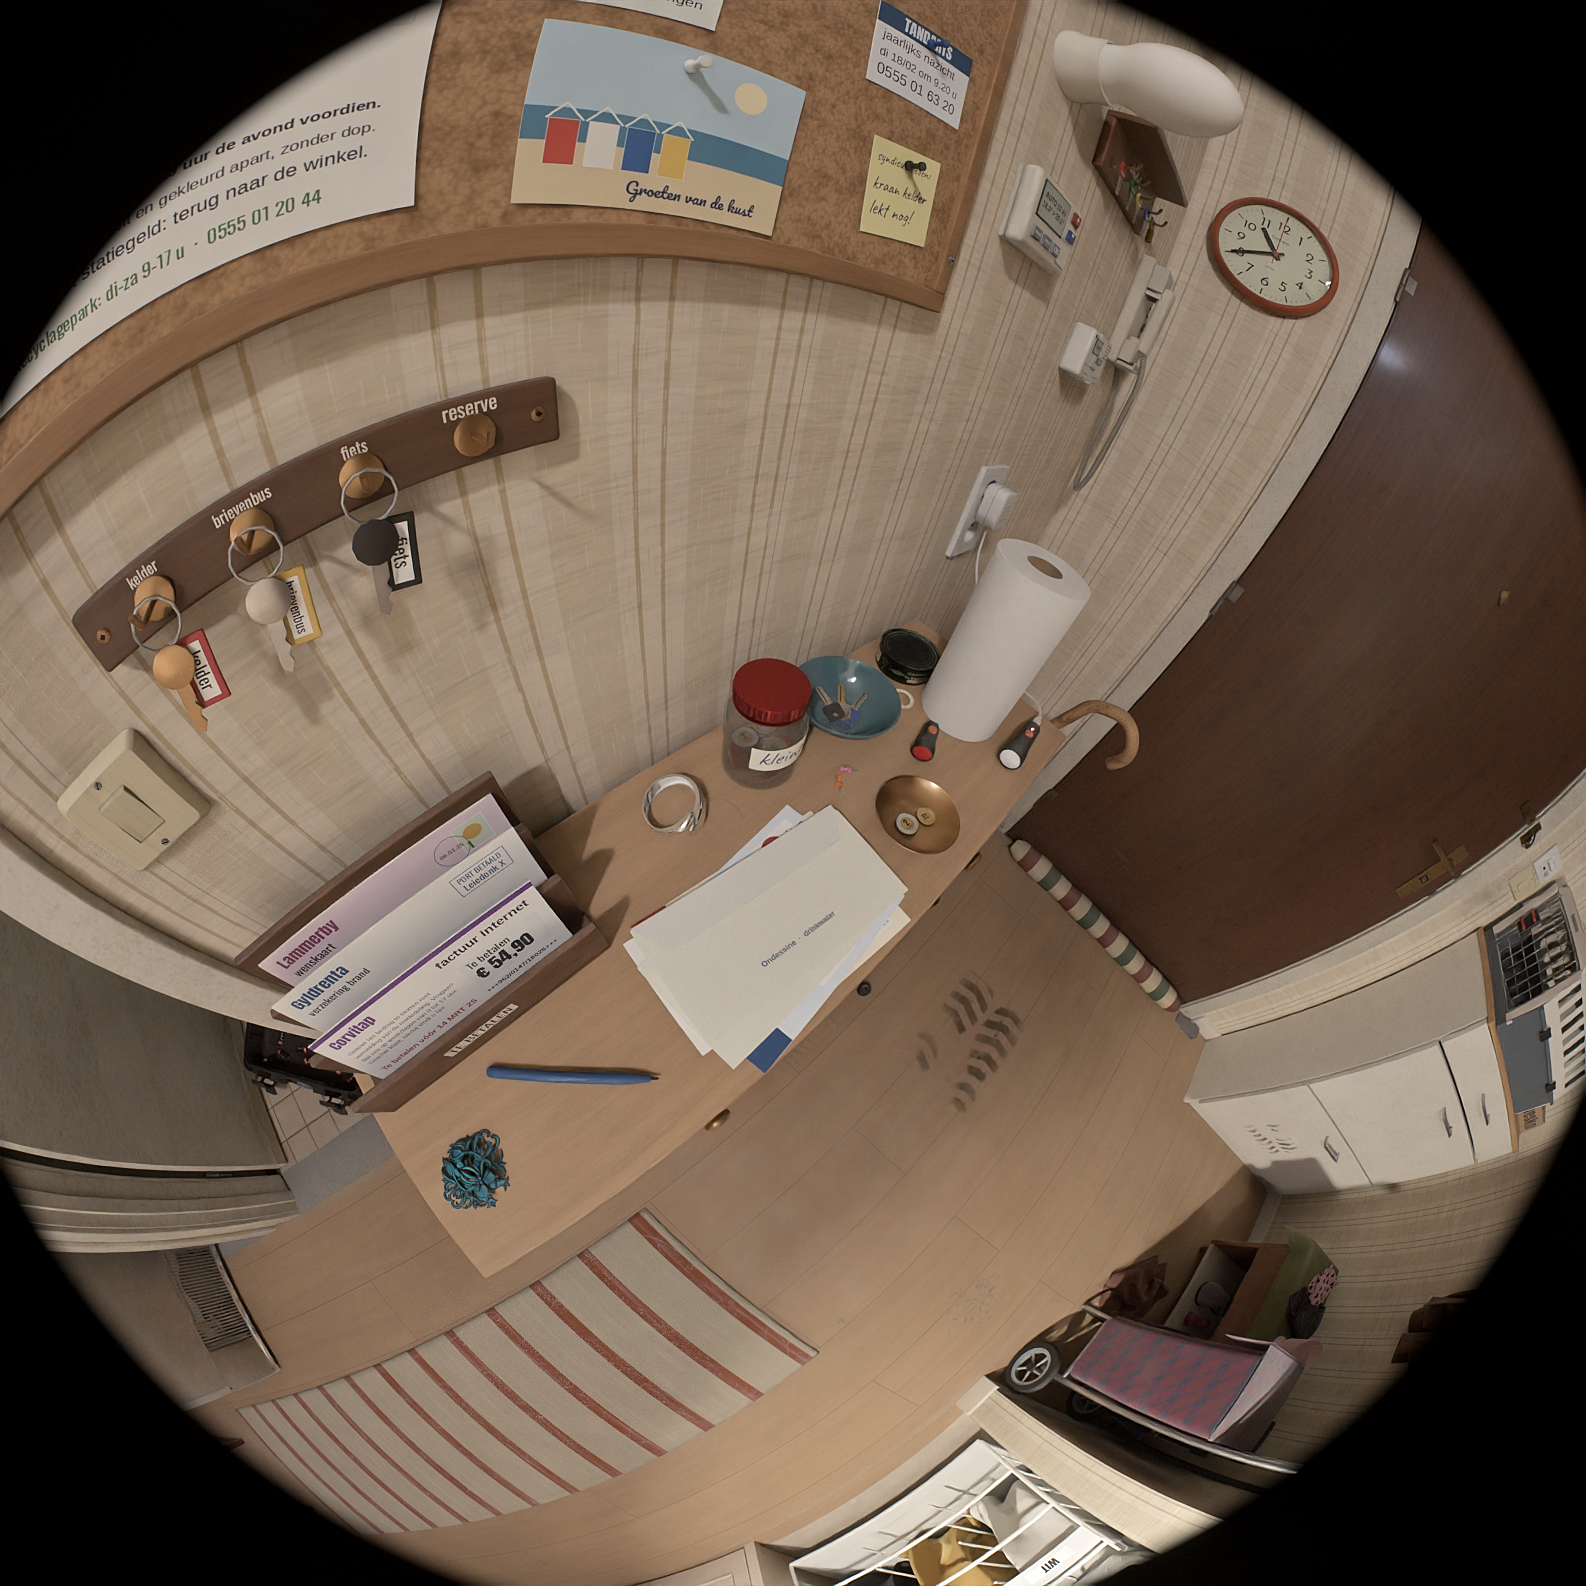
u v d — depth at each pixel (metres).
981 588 0.452
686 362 0.212
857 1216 0.846
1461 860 0.344
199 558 0.094
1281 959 0.856
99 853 0.096
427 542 0.192
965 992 1.202
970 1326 0.662
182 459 0.066
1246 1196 0.795
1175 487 0.645
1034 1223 0.834
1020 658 0.458
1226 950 1.009
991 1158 0.944
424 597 0.212
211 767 0.153
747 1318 0.667
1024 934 1.322
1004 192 0.177
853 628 0.623
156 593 0.082
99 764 0.084
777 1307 0.693
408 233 0.067
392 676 0.227
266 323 0.054
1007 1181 0.907
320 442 0.115
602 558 0.286
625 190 0.101
